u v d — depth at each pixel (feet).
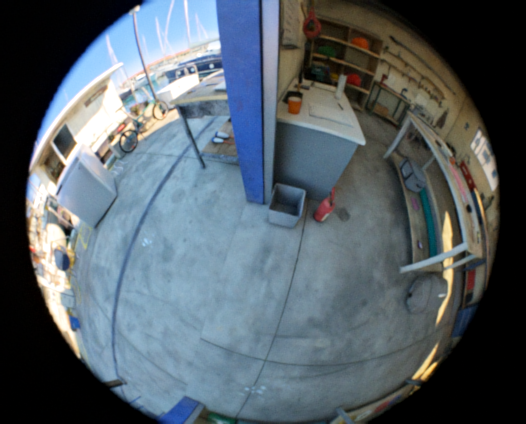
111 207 4.474
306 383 1.846
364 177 4.940
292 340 2.648
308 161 3.208
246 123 2.117
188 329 2.712
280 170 3.773
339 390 1.427
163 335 2.486
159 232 4.001
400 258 3.397
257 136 2.305
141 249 3.703
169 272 3.444
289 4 0.714
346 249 3.718
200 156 4.612
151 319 2.676
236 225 4.125
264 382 1.960
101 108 6.103
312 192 4.161
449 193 4.773
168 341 2.414
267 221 4.167
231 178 4.896
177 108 2.915
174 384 1.489
